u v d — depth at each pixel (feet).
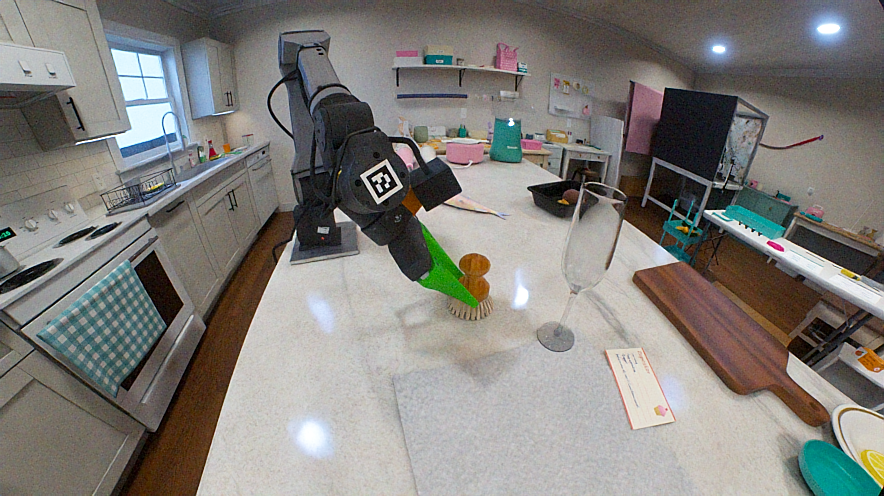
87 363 1.498
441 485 0.614
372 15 6.819
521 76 8.794
